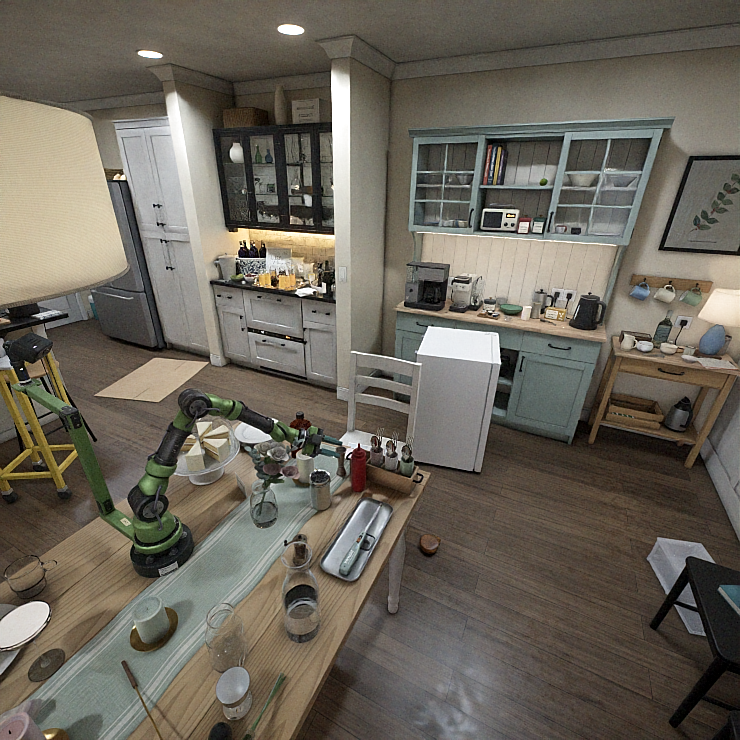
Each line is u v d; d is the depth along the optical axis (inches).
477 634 67.88
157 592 42.89
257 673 35.99
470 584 76.39
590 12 78.14
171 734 31.93
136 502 41.76
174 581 44.10
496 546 84.56
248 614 40.91
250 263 153.51
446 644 66.32
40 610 34.72
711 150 92.57
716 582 57.85
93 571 45.14
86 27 90.12
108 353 175.79
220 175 142.73
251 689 34.85
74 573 44.87
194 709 33.47
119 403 136.47
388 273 141.99
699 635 68.29
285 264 152.56
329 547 47.88
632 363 105.49
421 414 102.14
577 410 112.42
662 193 99.54
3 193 16.11
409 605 72.38
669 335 110.85
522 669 63.05
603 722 56.95
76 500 94.85
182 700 34.04
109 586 43.50
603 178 102.75
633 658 64.78
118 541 48.94
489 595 74.39
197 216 138.82
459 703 58.78
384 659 64.08
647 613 71.69
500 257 121.72
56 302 203.87
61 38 97.40
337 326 129.87
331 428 124.47
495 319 113.82
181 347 180.47
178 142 129.47
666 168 97.35
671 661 64.46
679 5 74.55
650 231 103.62
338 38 93.31
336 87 100.38
